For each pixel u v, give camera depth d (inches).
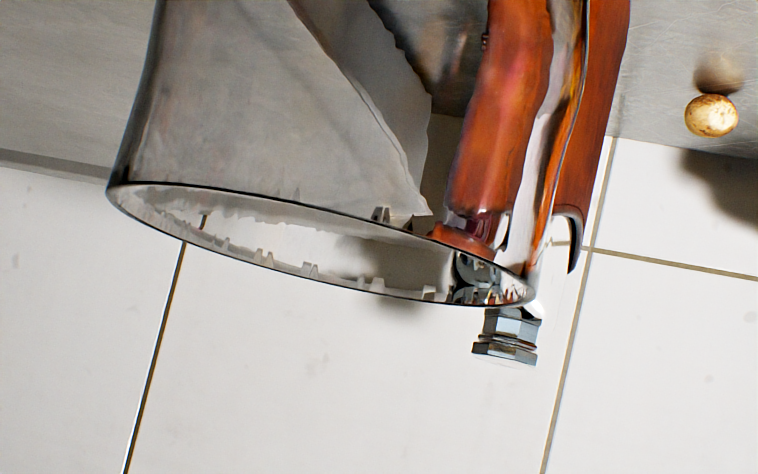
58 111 28.20
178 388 33.47
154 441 33.33
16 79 26.60
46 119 29.06
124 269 34.32
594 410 31.48
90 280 34.44
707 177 31.98
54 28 23.06
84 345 34.15
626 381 31.46
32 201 35.15
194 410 33.29
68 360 34.15
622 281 31.91
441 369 32.32
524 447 31.62
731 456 30.71
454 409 32.09
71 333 34.27
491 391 32.00
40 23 22.97
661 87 28.10
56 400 34.02
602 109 23.08
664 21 24.97
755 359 31.00
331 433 32.54
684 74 27.15
